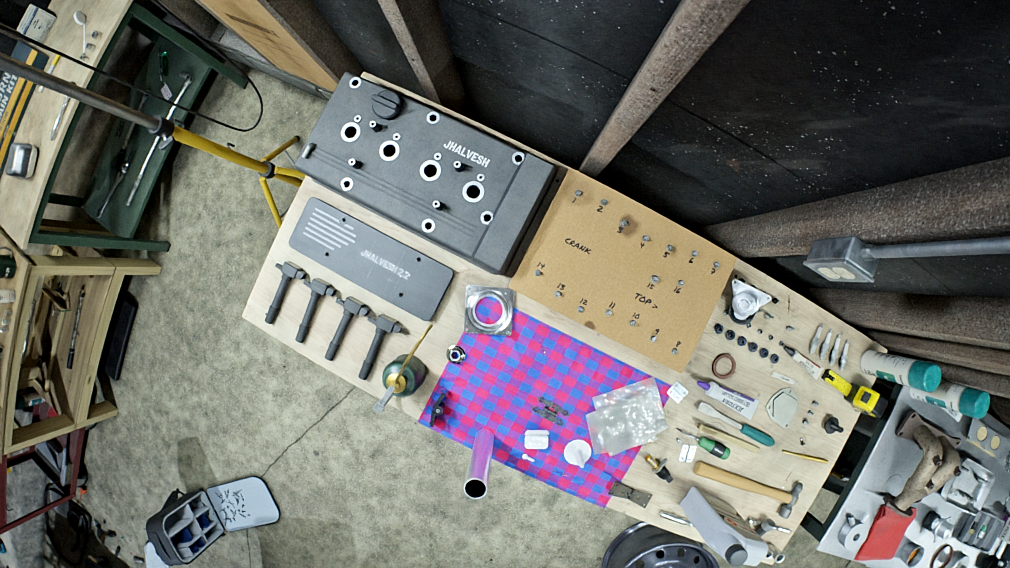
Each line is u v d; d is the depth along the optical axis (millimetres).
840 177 614
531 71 855
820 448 958
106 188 1561
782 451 960
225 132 1803
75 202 1525
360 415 1768
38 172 998
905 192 499
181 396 1777
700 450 962
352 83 888
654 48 523
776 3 381
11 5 1137
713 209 1088
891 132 443
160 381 1780
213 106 1807
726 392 937
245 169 1797
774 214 877
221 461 1769
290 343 977
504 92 1042
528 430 936
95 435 1777
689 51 410
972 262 554
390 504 1758
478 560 1748
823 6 346
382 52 1145
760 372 965
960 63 285
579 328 972
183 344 1783
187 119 1807
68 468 1620
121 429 1777
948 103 337
